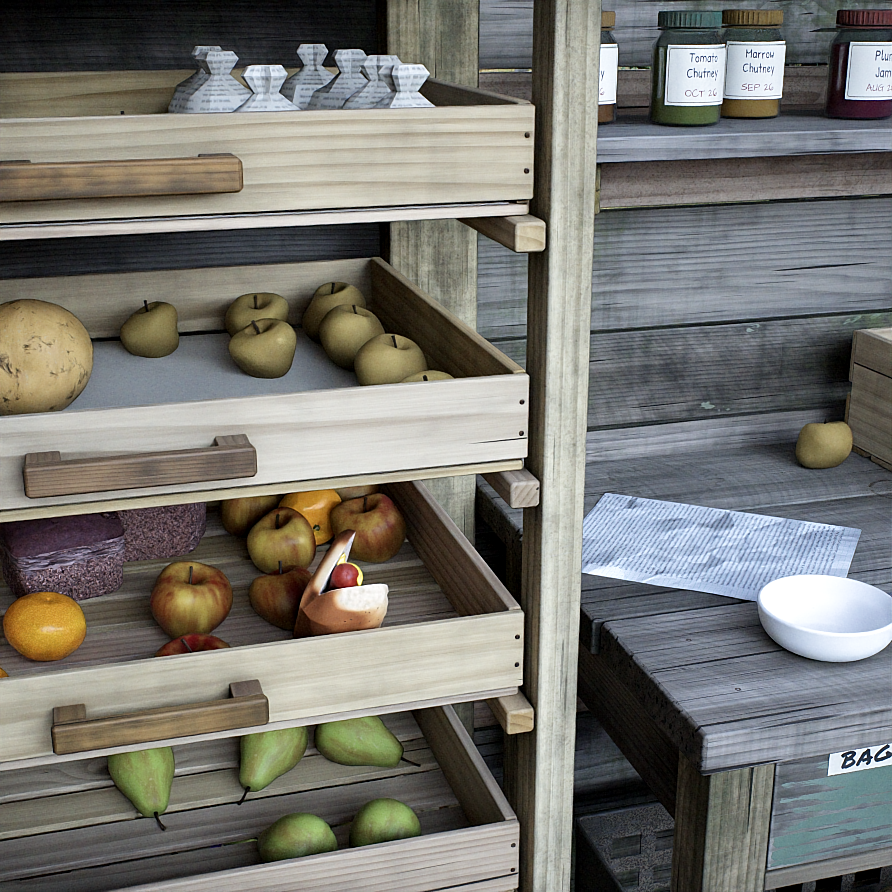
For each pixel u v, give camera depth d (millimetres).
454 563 1178
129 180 819
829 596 1212
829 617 1204
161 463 881
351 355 1205
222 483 933
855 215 1654
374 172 894
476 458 982
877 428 1598
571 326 953
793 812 1137
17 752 953
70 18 1333
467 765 1199
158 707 973
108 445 902
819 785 1136
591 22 887
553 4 880
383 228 1386
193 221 879
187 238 1433
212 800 1250
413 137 894
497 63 1468
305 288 1371
